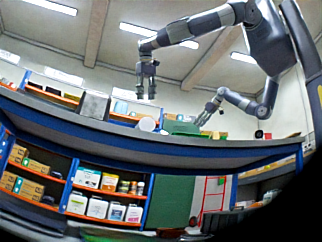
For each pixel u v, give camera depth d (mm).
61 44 3900
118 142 791
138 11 3011
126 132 808
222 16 771
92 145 1066
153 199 2007
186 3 2754
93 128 808
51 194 2185
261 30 779
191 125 2888
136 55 3664
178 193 2080
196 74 3462
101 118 900
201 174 1254
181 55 3448
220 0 2603
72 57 3993
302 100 2440
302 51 607
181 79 3914
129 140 804
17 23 3790
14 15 3655
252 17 798
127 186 2127
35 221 535
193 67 3605
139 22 3143
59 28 3606
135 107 3497
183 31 747
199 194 2391
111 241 540
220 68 3498
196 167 1235
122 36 3413
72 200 1865
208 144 795
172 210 1881
